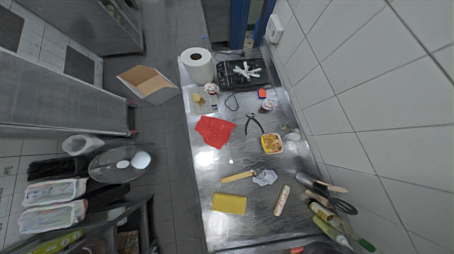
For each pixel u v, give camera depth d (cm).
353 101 37.0
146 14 212.5
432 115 23.7
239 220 61.7
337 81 40.4
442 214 25.4
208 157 69.6
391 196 33.3
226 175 67.2
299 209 63.1
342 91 39.5
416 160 27.2
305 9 45.8
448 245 25.6
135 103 169.4
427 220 27.7
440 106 22.6
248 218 62.0
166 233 130.8
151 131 159.3
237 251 57.1
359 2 30.3
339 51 37.6
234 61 79.2
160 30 203.3
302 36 50.2
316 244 52.1
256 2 163.8
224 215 62.3
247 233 60.3
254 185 65.9
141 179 144.4
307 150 62.2
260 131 73.6
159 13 213.2
